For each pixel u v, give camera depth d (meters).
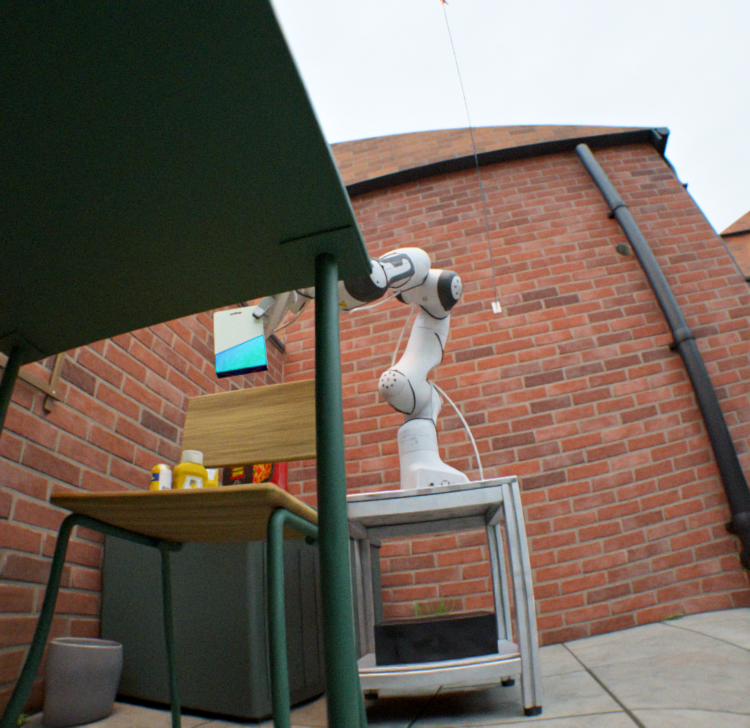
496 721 0.750
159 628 0.982
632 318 2.224
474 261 2.718
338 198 0.477
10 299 0.553
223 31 0.292
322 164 0.434
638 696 0.728
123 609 1.035
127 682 0.932
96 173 0.400
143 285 0.573
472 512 1.272
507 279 2.586
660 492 1.806
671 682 0.775
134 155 0.391
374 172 3.211
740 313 1.998
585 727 0.629
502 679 1.067
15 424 0.964
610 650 1.235
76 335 0.657
